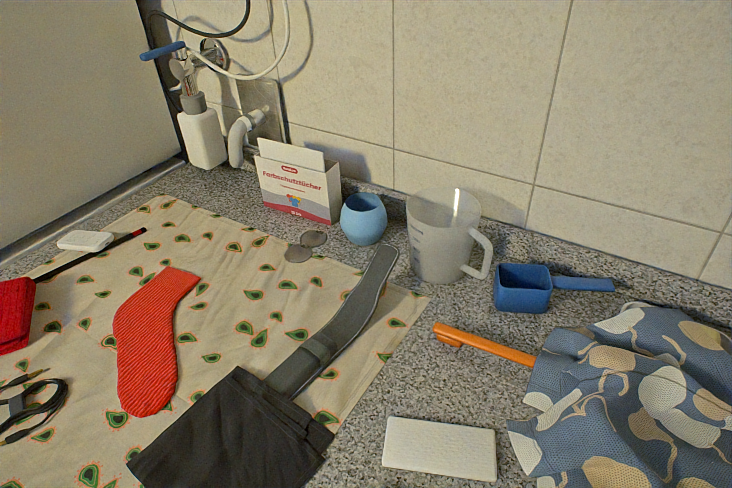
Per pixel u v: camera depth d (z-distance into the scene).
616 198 0.553
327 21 0.631
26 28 0.630
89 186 0.769
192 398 0.493
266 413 0.468
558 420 0.430
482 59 0.549
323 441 0.450
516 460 0.431
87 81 0.716
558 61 0.507
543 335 0.540
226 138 0.847
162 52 0.685
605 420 0.408
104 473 0.435
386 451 0.434
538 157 0.577
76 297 0.617
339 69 0.663
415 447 0.436
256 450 0.442
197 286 0.625
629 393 0.433
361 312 0.560
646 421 0.444
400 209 0.706
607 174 0.544
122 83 0.763
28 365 0.535
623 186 0.541
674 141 0.489
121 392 0.496
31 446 0.459
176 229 0.725
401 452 0.432
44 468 0.441
